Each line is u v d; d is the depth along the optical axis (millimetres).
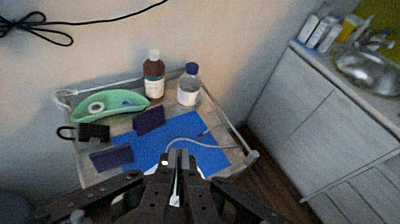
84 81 738
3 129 721
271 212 111
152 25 705
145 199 98
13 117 706
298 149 1412
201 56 941
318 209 1419
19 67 597
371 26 1268
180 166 146
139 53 764
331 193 1290
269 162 1714
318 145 1268
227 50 1000
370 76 1278
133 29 682
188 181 127
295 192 1591
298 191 1601
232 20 870
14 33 531
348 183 1177
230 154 724
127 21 652
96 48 668
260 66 1268
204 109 829
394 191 984
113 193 108
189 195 106
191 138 733
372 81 1271
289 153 1495
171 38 785
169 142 708
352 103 1028
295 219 1466
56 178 1091
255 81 1383
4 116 687
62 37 594
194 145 718
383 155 1007
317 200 1403
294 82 1281
